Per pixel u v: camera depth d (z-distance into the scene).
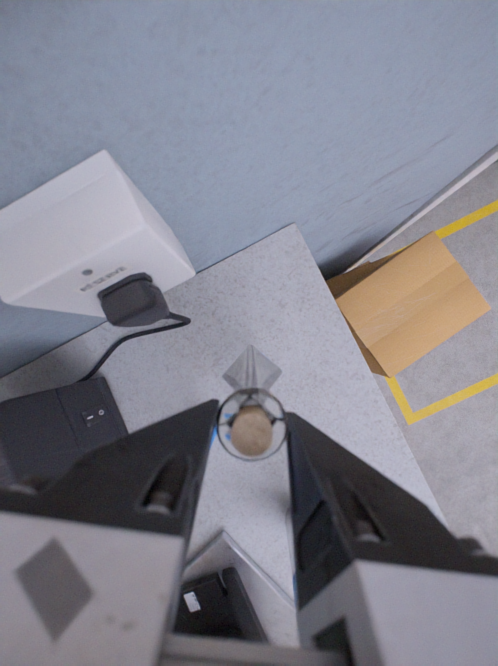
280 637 0.287
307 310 0.290
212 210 0.192
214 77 0.102
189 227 0.199
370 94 0.153
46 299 0.121
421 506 0.059
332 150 0.192
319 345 0.290
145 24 0.077
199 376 0.299
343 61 0.123
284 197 0.226
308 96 0.133
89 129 0.098
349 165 0.227
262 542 0.298
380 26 0.114
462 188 1.127
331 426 0.291
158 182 0.141
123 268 0.128
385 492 0.062
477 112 0.246
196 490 0.058
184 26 0.082
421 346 0.533
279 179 0.195
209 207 0.187
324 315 0.289
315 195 0.253
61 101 0.086
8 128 0.086
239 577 0.287
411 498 0.062
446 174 0.410
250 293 0.294
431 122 0.222
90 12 0.070
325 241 0.454
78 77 0.082
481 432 1.137
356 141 0.195
